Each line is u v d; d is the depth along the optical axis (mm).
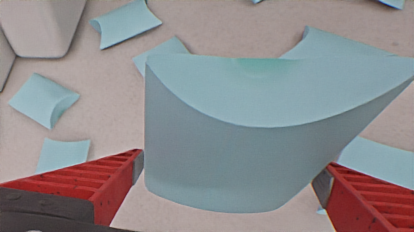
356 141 303
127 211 365
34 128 453
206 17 433
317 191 121
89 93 446
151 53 410
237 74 95
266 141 93
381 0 353
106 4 502
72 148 394
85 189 107
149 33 453
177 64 95
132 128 404
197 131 100
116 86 436
